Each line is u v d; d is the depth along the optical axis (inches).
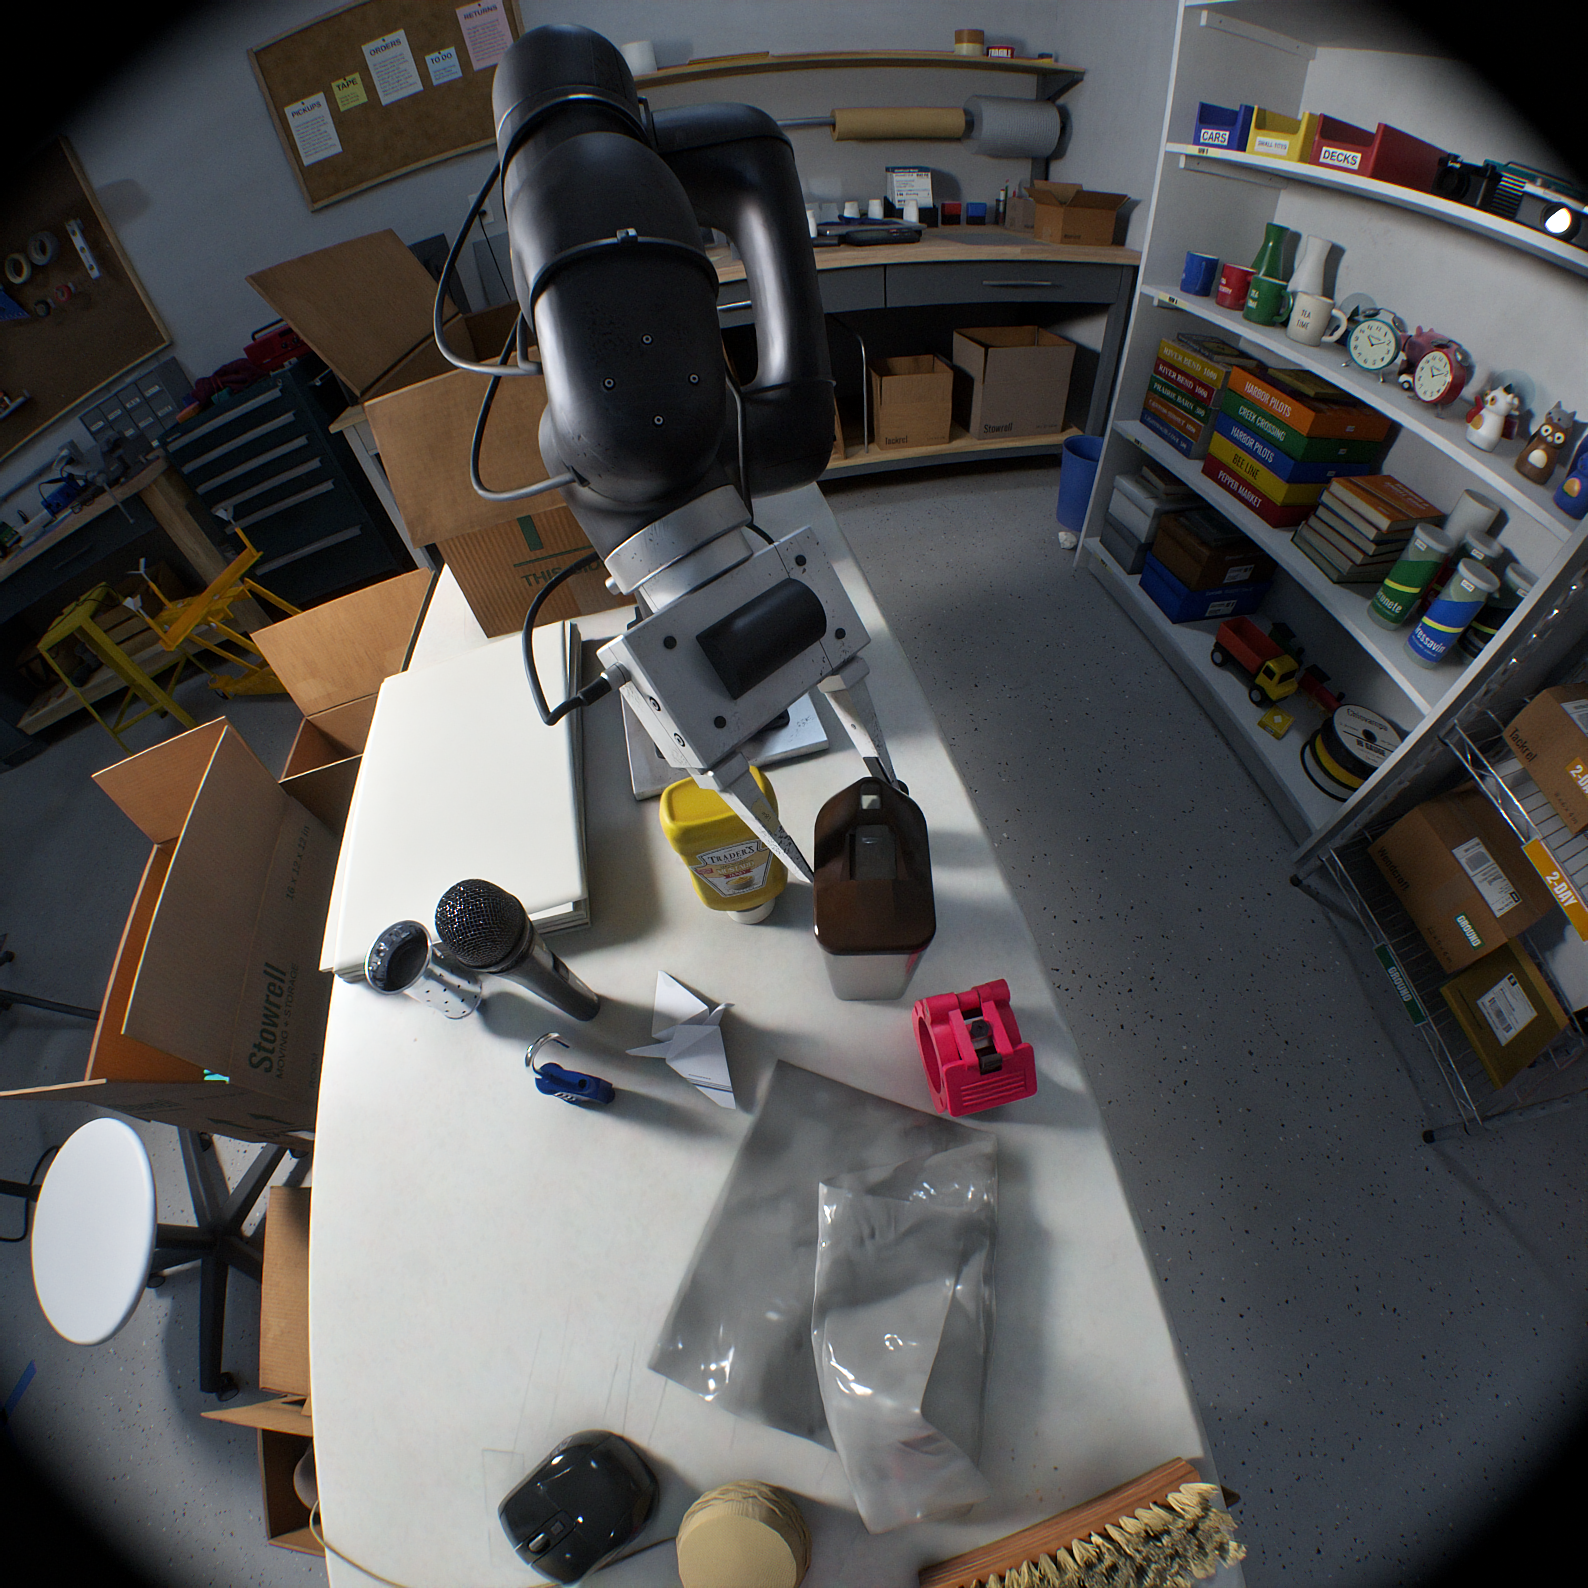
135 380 55.05
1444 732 29.25
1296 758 48.39
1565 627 24.81
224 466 62.18
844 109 54.28
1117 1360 10.83
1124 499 61.44
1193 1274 31.53
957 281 59.24
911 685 23.53
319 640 42.53
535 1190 14.44
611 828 21.00
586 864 19.67
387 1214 14.03
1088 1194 13.21
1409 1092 34.88
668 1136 15.13
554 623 25.99
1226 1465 23.85
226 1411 19.86
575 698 10.78
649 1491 9.59
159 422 61.20
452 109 47.83
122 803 26.01
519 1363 11.84
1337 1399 24.37
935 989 16.79
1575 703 22.75
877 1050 15.99
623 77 7.79
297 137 43.65
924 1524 9.23
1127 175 52.95
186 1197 37.88
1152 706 59.38
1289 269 39.59
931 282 59.11
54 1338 28.26
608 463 8.46
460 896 11.76
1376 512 33.41
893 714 22.75
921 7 46.50
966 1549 8.75
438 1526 9.20
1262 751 49.26
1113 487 64.06
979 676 63.70
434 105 46.72
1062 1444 9.91
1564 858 30.73
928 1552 8.81
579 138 6.65
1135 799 53.20
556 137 7.57
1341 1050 37.94
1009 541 78.15
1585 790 21.73
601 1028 16.98
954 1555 8.70
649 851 20.31
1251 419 41.39
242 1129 26.61
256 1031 22.65
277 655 42.23
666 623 10.78
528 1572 8.67
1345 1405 23.97
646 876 19.77
